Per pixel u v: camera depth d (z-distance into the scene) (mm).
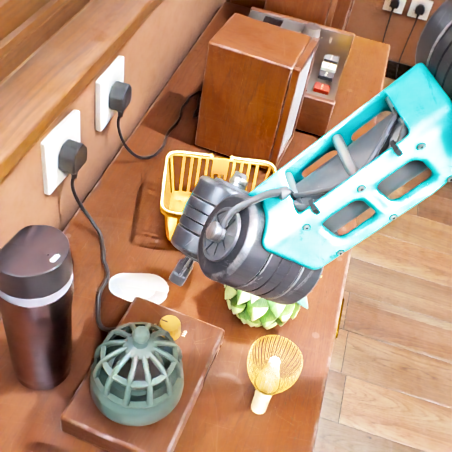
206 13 1426
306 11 1352
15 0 711
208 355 754
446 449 1597
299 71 938
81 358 768
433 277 2034
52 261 600
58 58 762
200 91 1216
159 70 1191
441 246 2146
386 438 1596
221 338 778
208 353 756
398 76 2916
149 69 1126
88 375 713
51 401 722
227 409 747
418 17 2717
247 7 1532
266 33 1006
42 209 841
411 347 1816
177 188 1017
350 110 1261
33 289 593
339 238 483
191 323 785
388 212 465
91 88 883
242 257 472
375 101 463
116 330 657
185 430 720
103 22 842
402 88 444
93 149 965
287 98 973
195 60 1315
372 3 2742
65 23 825
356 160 457
